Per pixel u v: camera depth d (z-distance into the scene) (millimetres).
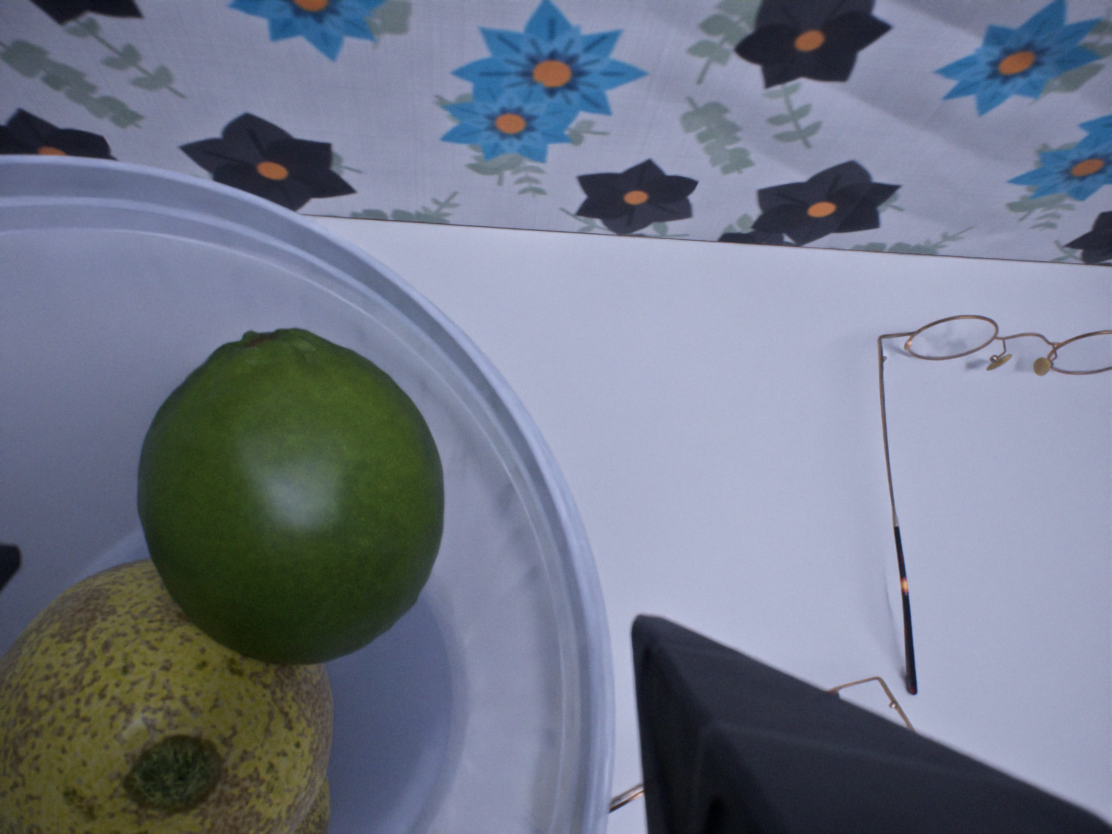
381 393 173
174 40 282
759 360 385
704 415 373
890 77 299
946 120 321
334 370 169
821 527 364
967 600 362
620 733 327
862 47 285
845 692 343
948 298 408
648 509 356
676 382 377
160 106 312
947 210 379
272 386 161
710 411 374
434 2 267
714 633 344
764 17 273
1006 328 407
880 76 298
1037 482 383
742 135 328
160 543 160
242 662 179
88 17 273
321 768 195
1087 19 275
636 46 284
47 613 190
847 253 409
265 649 168
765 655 343
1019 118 320
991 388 396
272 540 155
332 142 332
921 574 363
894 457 378
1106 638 364
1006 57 290
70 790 159
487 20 273
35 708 166
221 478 154
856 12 271
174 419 161
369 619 171
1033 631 361
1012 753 344
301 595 159
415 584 179
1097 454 392
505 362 369
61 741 161
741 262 400
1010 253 415
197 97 308
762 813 55
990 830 56
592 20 274
